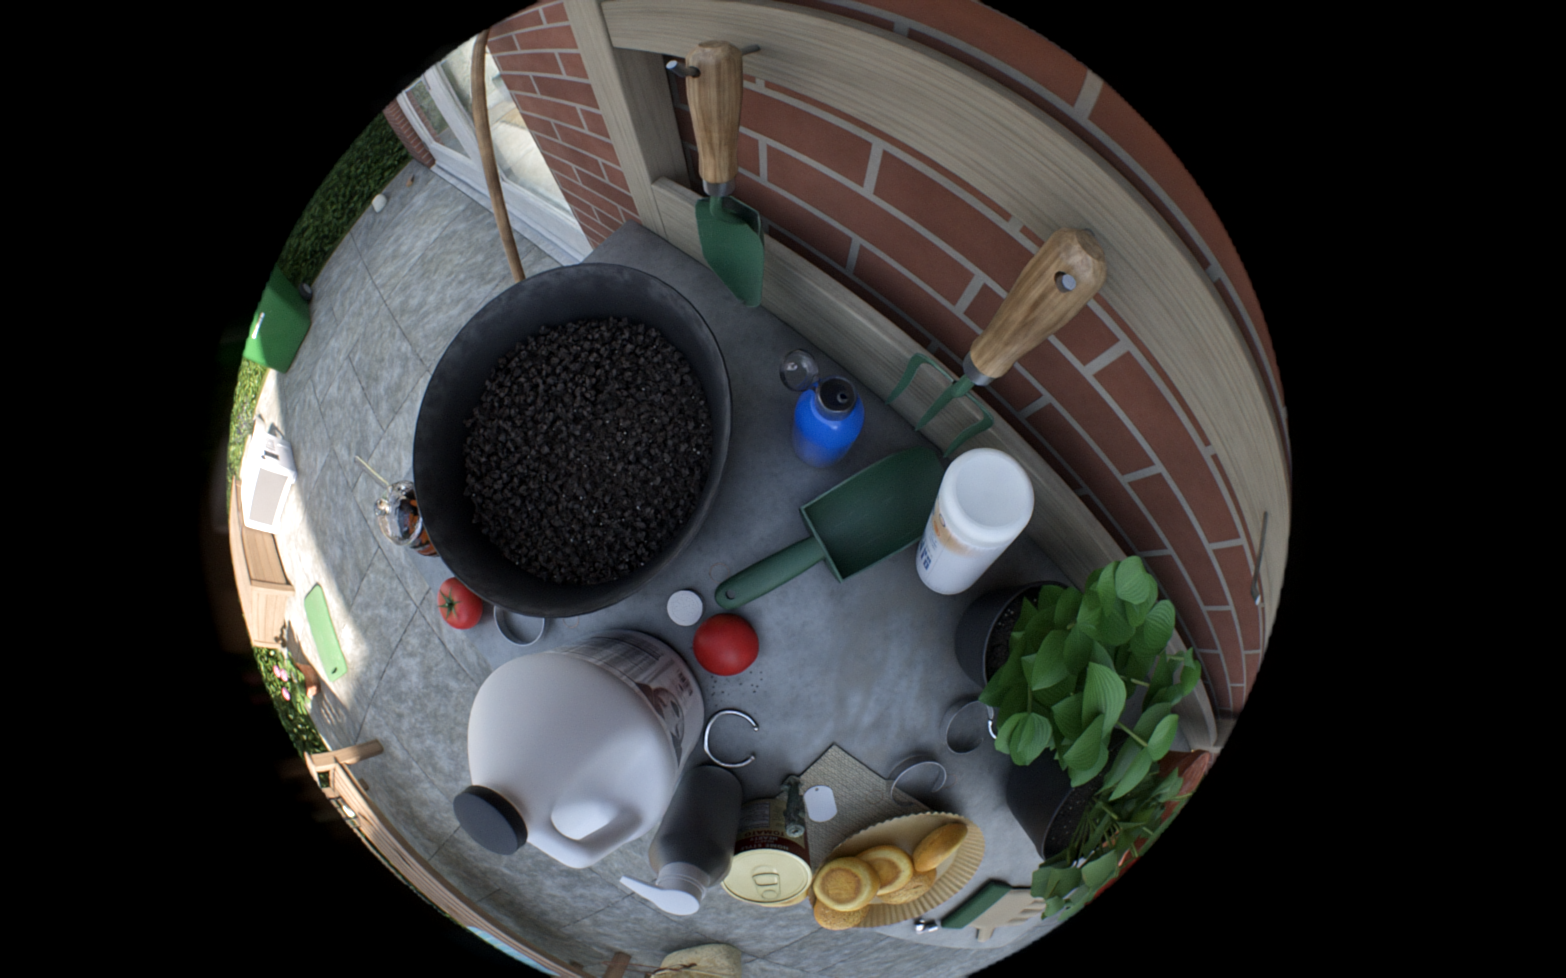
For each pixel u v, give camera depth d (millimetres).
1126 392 284
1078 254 137
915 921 394
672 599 454
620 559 425
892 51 137
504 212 650
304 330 1508
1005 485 285
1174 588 380
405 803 1196
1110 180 119
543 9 209
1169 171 100
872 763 442
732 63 169
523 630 472
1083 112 125
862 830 425
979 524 277
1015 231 258
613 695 279
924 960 1025
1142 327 170
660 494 432
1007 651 377
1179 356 158
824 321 446
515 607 349
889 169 294
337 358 1503
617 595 354
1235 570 250
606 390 431
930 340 460
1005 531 272
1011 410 444
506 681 265
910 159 270
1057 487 369
